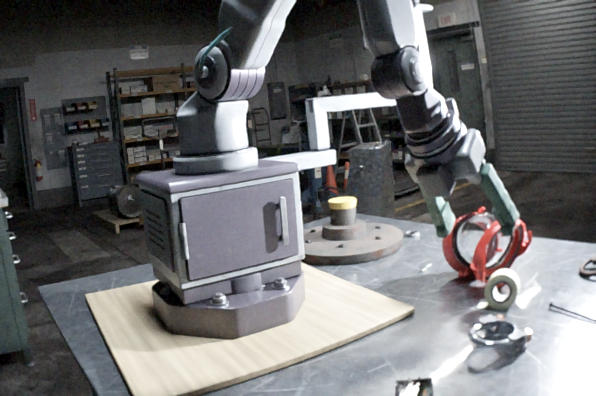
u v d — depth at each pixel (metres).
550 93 4.828
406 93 0.430
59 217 6.672
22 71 7.473
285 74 9.699
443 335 0.511
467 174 0.436
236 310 0.597
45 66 7.636
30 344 2.512
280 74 9.644
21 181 11.654
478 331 0.491
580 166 4.461
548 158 4.973
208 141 0.652
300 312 0.653
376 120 7.552
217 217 0.625
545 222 3.147
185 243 0.607
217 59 0.614
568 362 0.342
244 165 0.653
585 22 4.079
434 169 0.446
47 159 7.648
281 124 9.650
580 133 4.425
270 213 0.652
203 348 0.582
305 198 5.102
